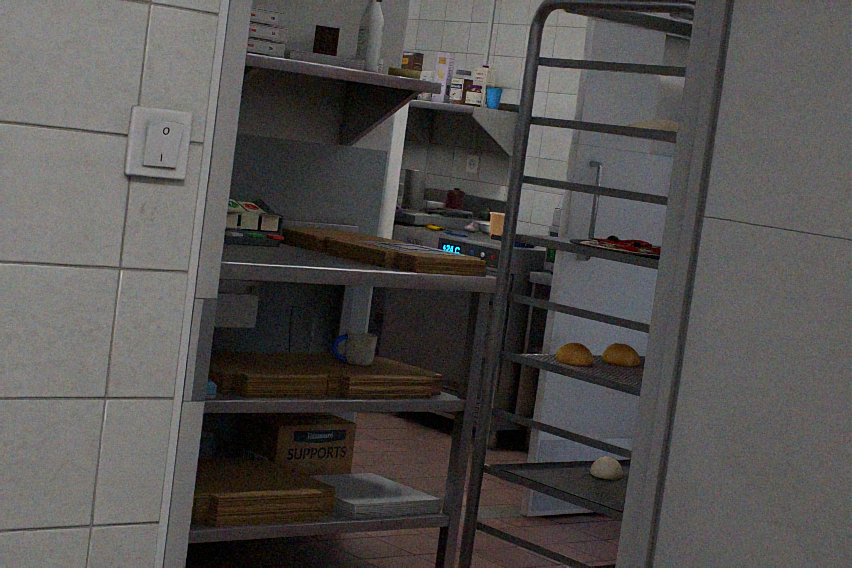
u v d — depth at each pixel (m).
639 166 5.888
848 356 2.352
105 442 1.968
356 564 4.927
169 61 1.946
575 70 7.688
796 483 2.411
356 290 5.244
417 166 8.528
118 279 1.949
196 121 1.981
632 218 5.905
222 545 4.943
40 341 1.895
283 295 5.071
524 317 7.042
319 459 4.946
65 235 1.895
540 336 7.054
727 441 2.511
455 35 8.344
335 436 4.975
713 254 2.547
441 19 8.432
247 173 4.924
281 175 5.001
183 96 1.965
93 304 1.931
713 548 2.523
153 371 1.995
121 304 1.954
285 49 4.573
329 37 4.901
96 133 1.903
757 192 2.488
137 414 1.990
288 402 4.312
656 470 2.670
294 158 5.021
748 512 2.475
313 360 4.680
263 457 4.873
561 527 5.758
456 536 4.749
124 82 1.913
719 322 2.533
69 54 1.865
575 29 7.700
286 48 4.944
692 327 2.573
